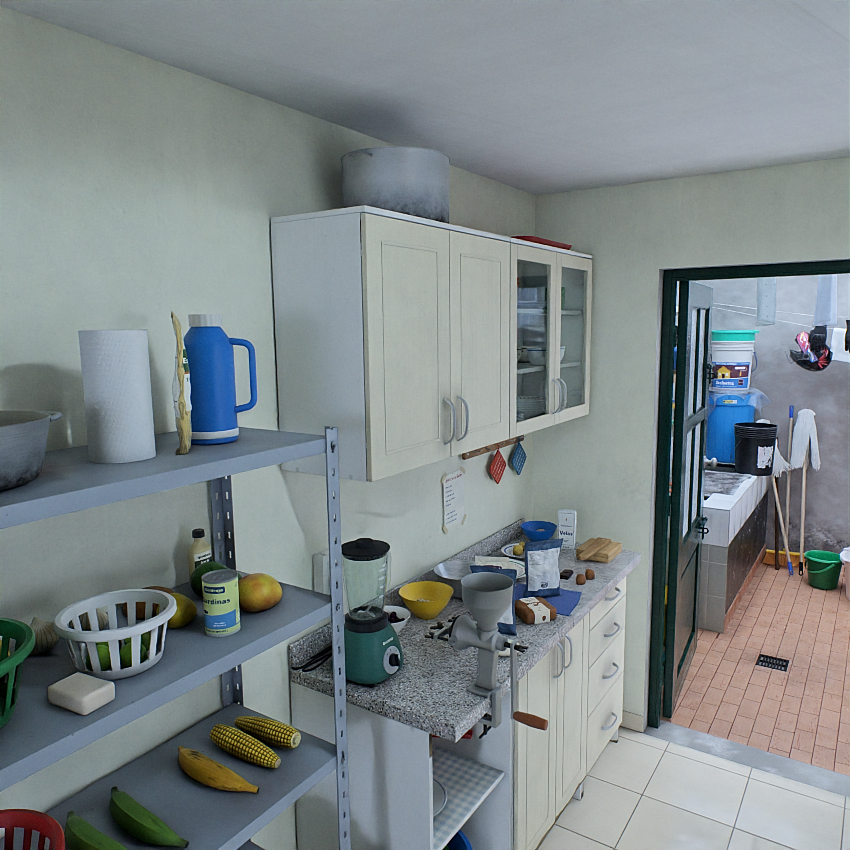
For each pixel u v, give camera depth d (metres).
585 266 2.782
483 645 1.771
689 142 2.203
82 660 1.160
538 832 2.287
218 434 1.372
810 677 3.581
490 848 2.191
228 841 1.293
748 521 4.676
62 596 1.389
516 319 2.297
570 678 2.447
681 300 2.938
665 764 2.890
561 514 2.930
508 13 1.277
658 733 3.109
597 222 2.939
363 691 1.816
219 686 1.745
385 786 1.799
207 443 1.368
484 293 2.103
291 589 1.571
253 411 1.777
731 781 2.778
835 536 5.233
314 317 1.731
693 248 2.742
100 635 1.124
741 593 4.581
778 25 1.342
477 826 2.209
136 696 1.121
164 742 1.617
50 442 1.347
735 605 4.401
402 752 1.751
